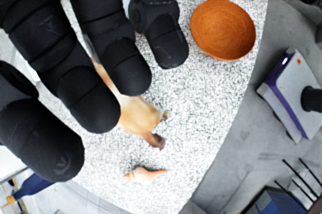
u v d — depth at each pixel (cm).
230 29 23.4
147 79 8.0
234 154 115.8
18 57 26.3
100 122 6.0
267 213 83.1
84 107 5.6
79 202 171.0
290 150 102.9
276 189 107.1
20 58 27.1
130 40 7.6
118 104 6.8
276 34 90.6
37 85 36.7
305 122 73.0
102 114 6.0
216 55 23.2
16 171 35.0
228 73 26.0
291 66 70.5
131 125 18.1
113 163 34.4
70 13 30.5
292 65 70.1
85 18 5.6
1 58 21.6
